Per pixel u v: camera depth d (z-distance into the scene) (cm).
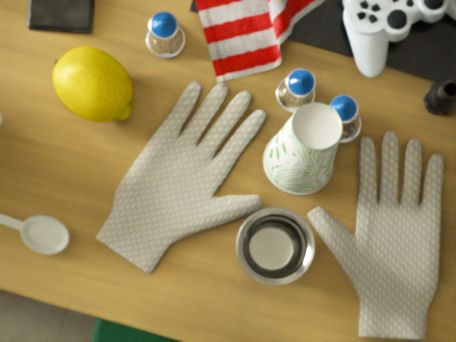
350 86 123.9
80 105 117.0
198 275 120.8
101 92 116.1
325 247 121.6
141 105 123.0
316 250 121.5
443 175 122.9
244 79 123.6
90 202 121.5
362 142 122.3
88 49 118.0
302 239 114.5
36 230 120.6
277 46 123.6
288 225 118.1
